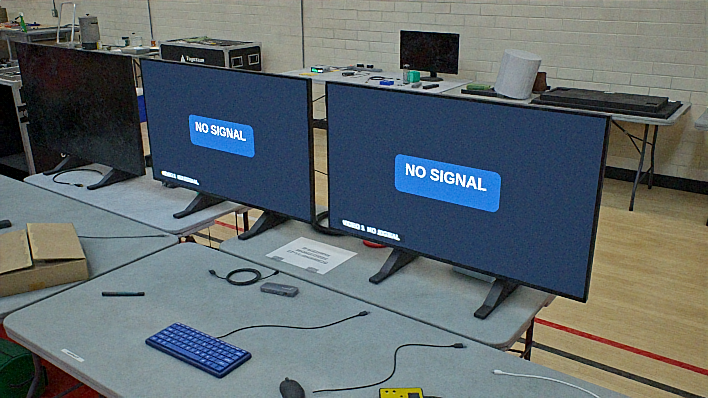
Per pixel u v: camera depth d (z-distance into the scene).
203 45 7.157
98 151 3.245
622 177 5.579
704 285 3.780
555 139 1.826
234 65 7.123
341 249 2.504
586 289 1.895
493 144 1.944
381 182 2.236
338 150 2.311
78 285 2.241
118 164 3.172
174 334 1.904
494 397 1.651
